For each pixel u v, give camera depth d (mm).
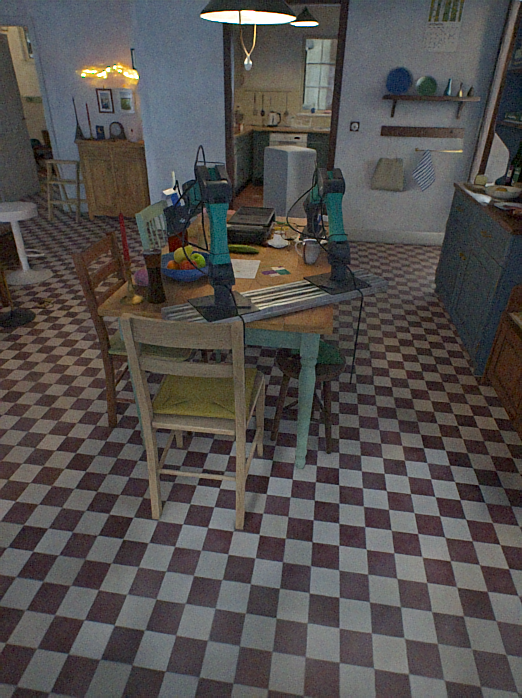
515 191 2841
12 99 6223
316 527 1743
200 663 1325
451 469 2026
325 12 6847
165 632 1398
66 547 1648
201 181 1410
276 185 5210
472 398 2497
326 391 1952
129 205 5485
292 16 1696
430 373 2711
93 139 5350
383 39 4123
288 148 5099
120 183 5361
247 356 2843
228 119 4625
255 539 1692
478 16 3945
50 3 4871
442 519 1787
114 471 1976
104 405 2381
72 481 1922
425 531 1737
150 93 4624
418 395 2513
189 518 1769
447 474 1998
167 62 4464
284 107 7551
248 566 1596
